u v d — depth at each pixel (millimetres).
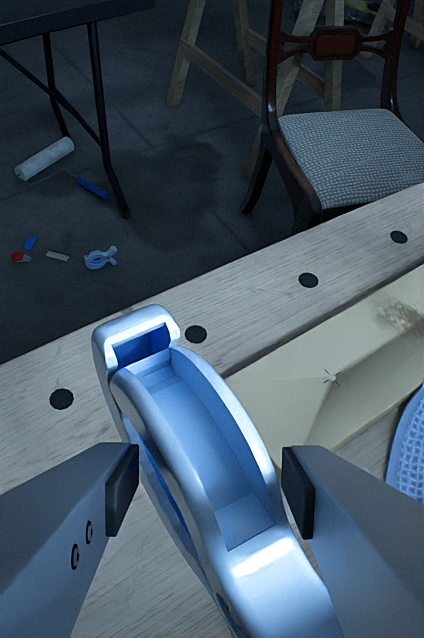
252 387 419
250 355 458
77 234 1744
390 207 583
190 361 112
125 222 1790
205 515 96
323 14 2833
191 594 346
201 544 102
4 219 1763
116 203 1840
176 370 125
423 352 450
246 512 107
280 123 1443
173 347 121
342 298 502
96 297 1601
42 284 1615
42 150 1904
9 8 1124
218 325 474
